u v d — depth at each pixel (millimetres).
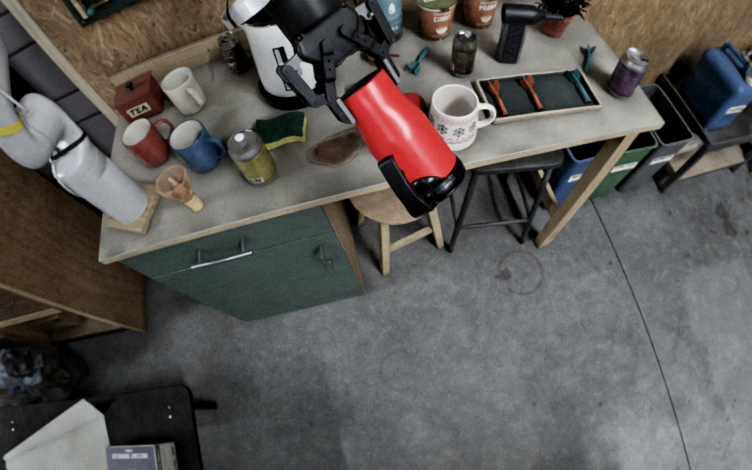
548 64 819
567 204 1217
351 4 862
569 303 1454
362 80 434
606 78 796
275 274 1045
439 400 1348
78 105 977
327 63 373
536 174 1419
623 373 1319
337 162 740
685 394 1250
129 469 902
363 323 1485
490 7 806
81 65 776
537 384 1340
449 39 868
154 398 1099
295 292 1234
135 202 680
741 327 1322
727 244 1484
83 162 534
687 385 1263
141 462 912
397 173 403
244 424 1348
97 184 579
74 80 804
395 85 426
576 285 1480
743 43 1243
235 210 714
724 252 1470
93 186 574
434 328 1459
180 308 1554
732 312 1355
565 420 1275
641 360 1331
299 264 1020
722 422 1176
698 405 1223
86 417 1051
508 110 762
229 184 740
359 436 1313
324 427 1333
